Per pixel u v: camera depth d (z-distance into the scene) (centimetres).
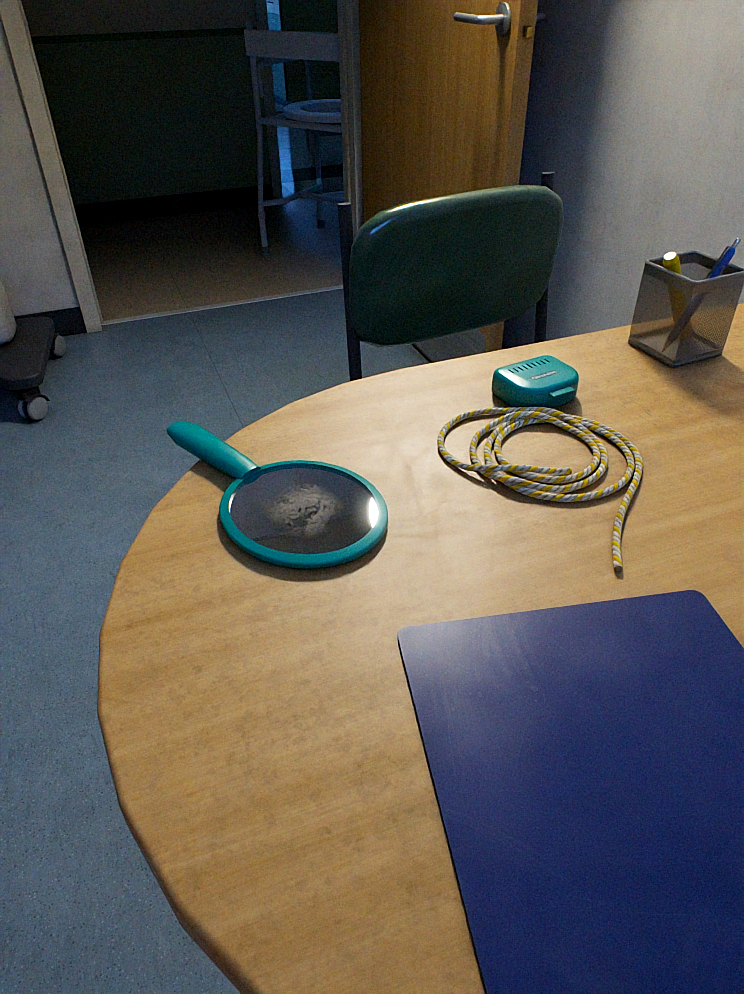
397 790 40.9
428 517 60.6
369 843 38.5
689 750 42.5
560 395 72.5
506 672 47.1
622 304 176.2
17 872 111.8
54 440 210.8
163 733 44.1
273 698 46.1
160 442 209.4
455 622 50.7
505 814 39.4
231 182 392.5
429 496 62.9
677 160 149.8
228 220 381.2
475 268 122.2
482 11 170.5
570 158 181.8
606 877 36.7
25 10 320.5
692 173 147.0
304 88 624.9
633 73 155.6
